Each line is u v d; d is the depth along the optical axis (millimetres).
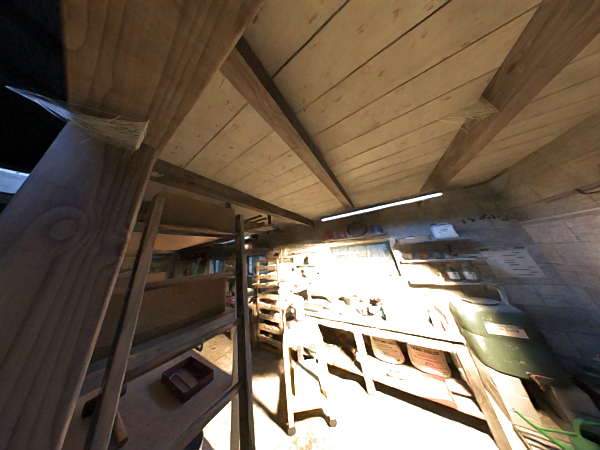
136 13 194
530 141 956
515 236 1372
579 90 640
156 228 438
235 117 631
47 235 238
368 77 525
